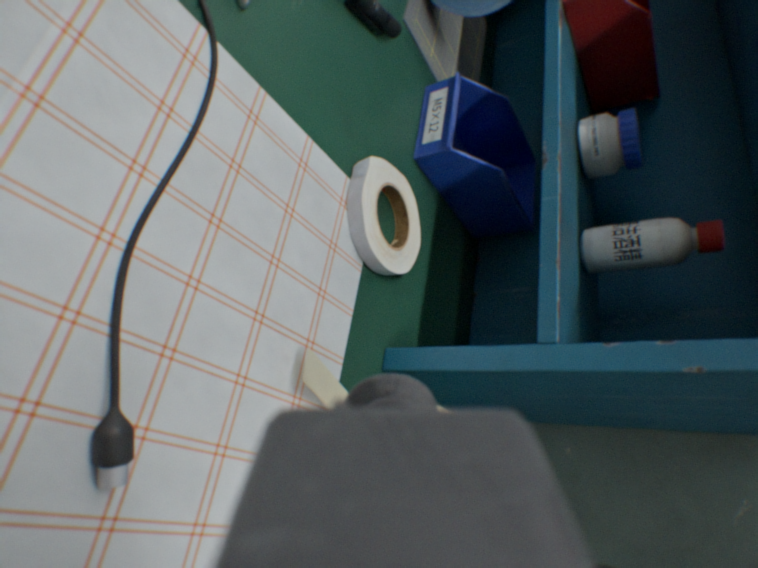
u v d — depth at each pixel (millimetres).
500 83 709
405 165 458
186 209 246
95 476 197
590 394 353
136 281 220
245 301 274
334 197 355
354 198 363
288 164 316
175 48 250
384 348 396
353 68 396
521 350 333
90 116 209
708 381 285
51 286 190
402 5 485
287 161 315
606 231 414
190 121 253
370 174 373
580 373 310
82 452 194
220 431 251
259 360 279
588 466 461
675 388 307
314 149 340
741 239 447
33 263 185
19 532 173
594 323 456
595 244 414
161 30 243
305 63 343
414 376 387
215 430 249
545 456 486
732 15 471
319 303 329
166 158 239
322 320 330
